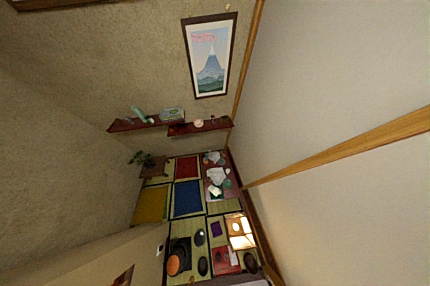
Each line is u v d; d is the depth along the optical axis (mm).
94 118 849
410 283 203
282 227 577
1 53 472
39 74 555
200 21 462
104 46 498
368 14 184
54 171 641
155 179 1516
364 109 206
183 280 870
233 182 1113
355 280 289
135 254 631
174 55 566
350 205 274
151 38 497
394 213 208
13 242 478
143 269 675
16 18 399
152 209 1139
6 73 531
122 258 545
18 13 391
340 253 315
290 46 335
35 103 610
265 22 421
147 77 641
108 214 921
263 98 513
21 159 534
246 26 507
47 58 507
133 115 878
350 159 259
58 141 680
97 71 580
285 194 511
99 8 406
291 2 310
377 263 242
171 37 504
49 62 520
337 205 302
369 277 260
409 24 152
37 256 534
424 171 173
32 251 522
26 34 436
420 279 192
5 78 526
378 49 180
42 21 413
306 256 445
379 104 188
